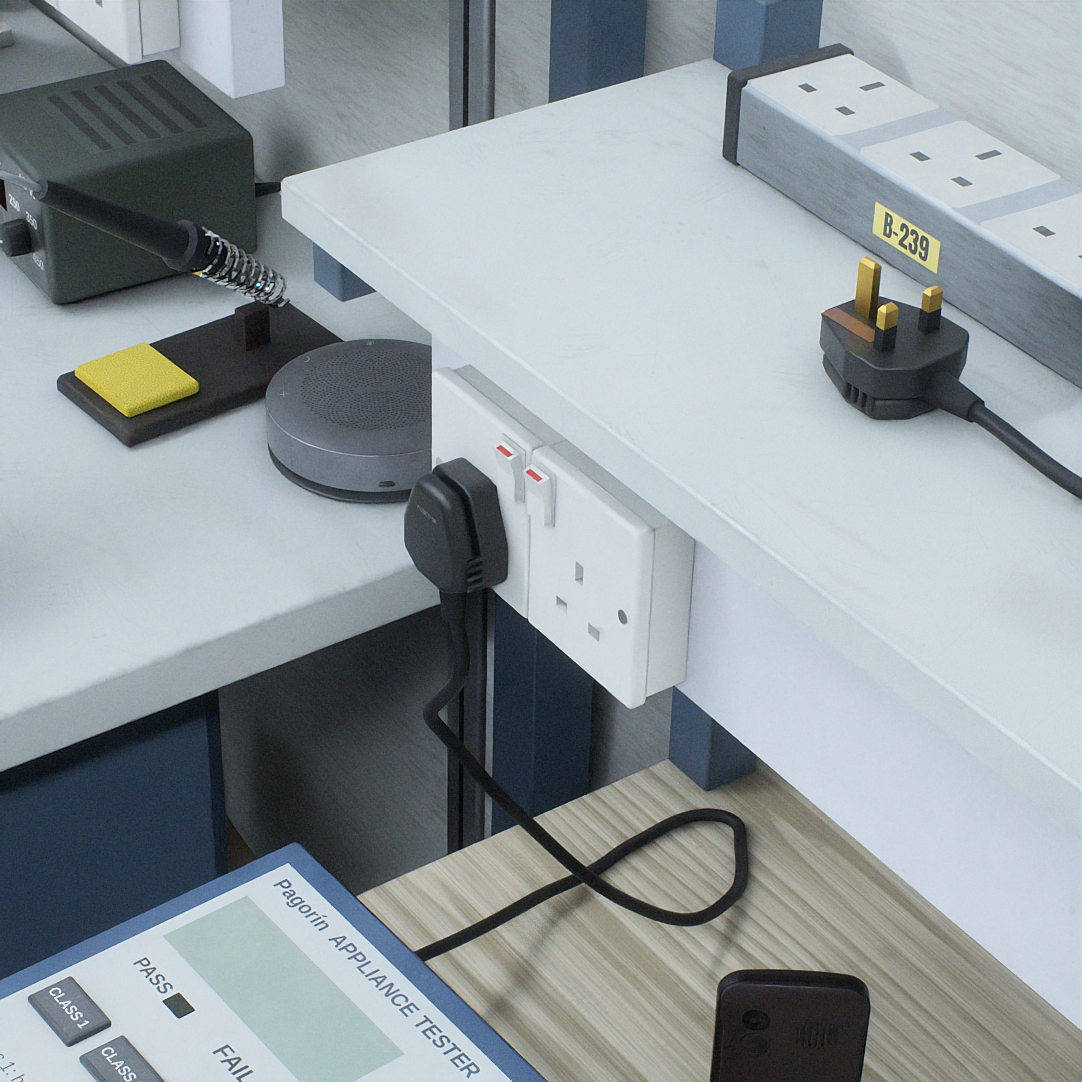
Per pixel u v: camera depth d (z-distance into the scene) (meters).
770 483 0.938
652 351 1.012
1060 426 0.974
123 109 1.653
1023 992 1.328
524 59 1.487
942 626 0.870
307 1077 1.132
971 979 1.334
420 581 1.423
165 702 1.357
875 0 1.223
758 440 0.961
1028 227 1.016
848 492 0.934
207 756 1.494
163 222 1.483
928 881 0.975
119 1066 1.131
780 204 1.114
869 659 0.874
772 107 1.105
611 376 0.996
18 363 1.573
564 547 1.061
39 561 1.407
